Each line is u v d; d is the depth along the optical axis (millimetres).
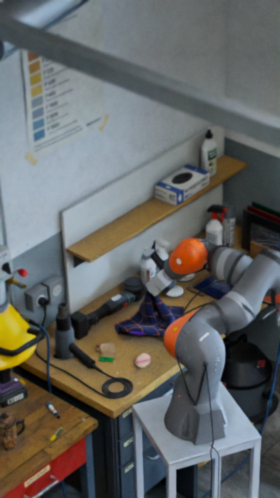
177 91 1844
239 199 5700
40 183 4727
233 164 5501
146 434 4635
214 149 5348
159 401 4729
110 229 5072
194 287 5319
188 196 5264
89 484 4906
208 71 5278
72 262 5034
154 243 4845
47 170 4727
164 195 5232
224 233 5546
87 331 5042
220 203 5724
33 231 4810
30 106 4503
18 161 4581
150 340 5033
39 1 3765
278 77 5200
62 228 4910
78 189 4919
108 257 5213
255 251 5476
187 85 1859
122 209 5151
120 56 4791
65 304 4801
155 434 4577
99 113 4824
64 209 4875
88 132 4811
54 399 4812
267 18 5090
